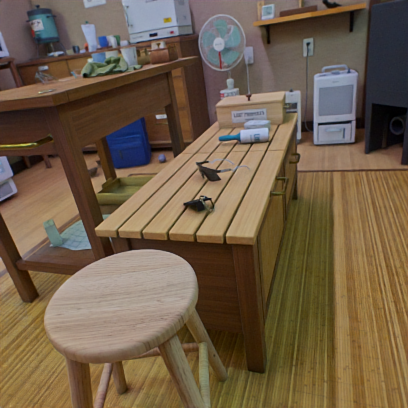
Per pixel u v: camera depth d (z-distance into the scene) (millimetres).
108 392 890
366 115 2085
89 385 554
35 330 1138
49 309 558
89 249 1175
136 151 2550
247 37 2627
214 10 2609
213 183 948
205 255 760
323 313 1030
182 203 857
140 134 2527
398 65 1790
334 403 782
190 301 533
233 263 746
